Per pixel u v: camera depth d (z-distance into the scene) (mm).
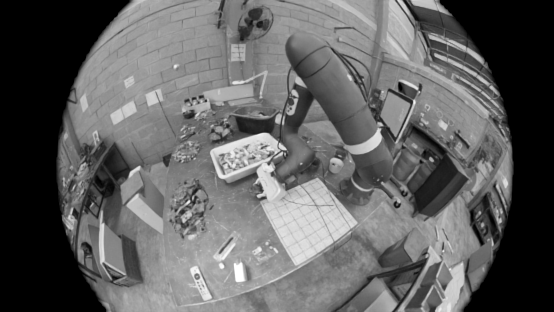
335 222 569
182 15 669
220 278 364
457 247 771
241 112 1117
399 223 1394
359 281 937
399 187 1766
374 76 3001
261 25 1040
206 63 1475
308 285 955
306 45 206
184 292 280
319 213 603
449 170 881
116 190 1324
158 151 1879
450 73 999
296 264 434
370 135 276
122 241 646
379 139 286
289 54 240
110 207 1035
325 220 577
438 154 2215
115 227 862
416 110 2492
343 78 228
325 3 1265
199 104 1449
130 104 1071
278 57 1942
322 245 491
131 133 1340
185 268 357
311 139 1079
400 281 688
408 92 291
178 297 254
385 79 2958
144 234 1020
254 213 588
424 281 281
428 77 1695
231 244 470
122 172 1504
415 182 1683
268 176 612
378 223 1426
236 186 692
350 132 289
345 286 919
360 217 587
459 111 1222
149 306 385
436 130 2103
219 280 357
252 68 1756
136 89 1016
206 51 1338
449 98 1380
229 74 1656
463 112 1106
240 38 1278
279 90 2428
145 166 1777
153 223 900
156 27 555
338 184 742
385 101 454
